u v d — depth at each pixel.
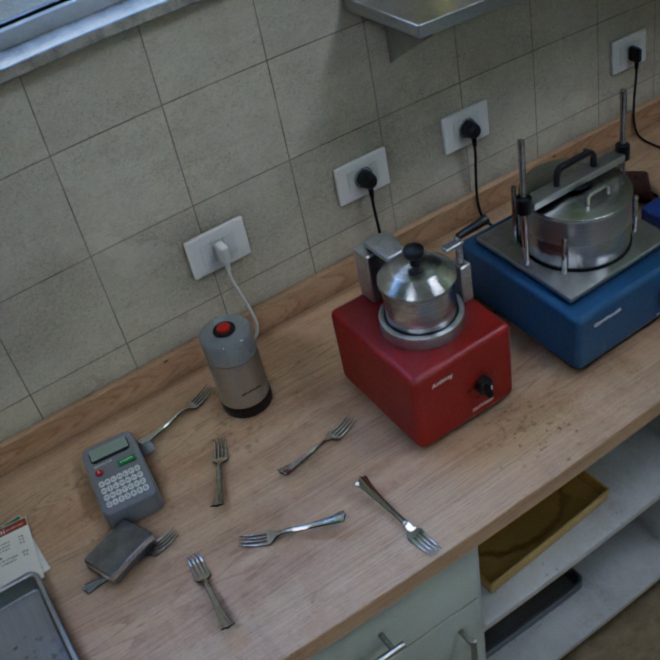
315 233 1.708
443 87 1.697
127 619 1.286
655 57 2.000
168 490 1.470
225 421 1.571
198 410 1.604
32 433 1.549
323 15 1.471
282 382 1.622
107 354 1.581
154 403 1.638
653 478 1.802
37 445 1.568
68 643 1.230
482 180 1.886
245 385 1.521
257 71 1.459
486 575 1.697
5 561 1.403
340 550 1.322
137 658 1.231
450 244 1.372
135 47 1.319
